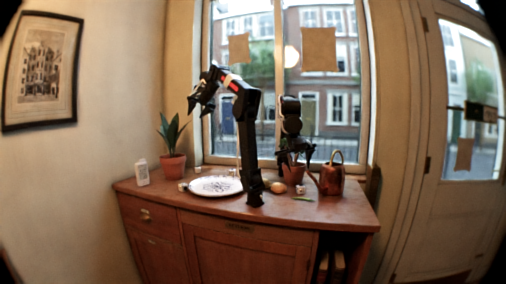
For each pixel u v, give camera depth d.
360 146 1.088
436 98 0.797
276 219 0.667
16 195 0.432
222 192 0.874
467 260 0.783
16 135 0.444
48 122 0.585
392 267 1.012
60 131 0.661
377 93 0.885
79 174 0.764
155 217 0.894
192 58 1.212
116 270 0.917
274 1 1.085
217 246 0.808
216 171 1.232
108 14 0.786
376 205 1.001
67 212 0.684
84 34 0.688
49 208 0.592
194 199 0.817
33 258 0.444
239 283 0.814
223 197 0.843
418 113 0.836
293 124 0.680
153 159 1.275
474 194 0.754
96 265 0.792
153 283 1.062
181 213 0.829
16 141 0.445
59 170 0.659
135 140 1.118
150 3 1.052
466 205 0.784
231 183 0.990
